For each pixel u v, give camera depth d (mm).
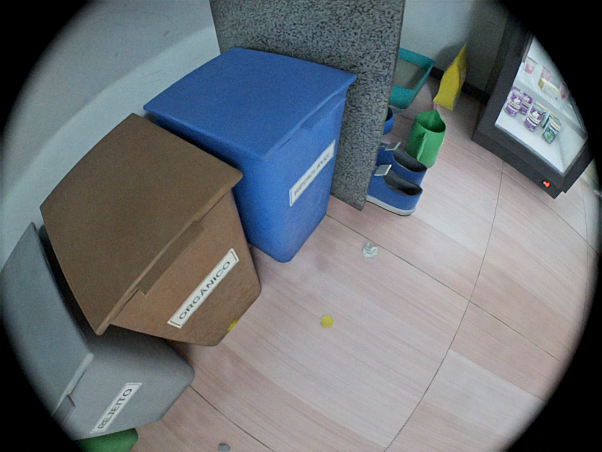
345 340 619
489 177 845
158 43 447
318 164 521
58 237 293
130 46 395
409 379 553
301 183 498
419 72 1133
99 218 303
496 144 824
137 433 483
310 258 731
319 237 761
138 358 351
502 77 592
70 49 283
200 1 449
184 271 338
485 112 740
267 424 522
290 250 670
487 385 506
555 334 525
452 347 578
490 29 756
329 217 791
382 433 490
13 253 284
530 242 700
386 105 472
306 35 439
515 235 719
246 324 651
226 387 571
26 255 281
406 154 789
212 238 356
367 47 391
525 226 732
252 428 516
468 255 702
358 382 564
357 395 548
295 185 478
